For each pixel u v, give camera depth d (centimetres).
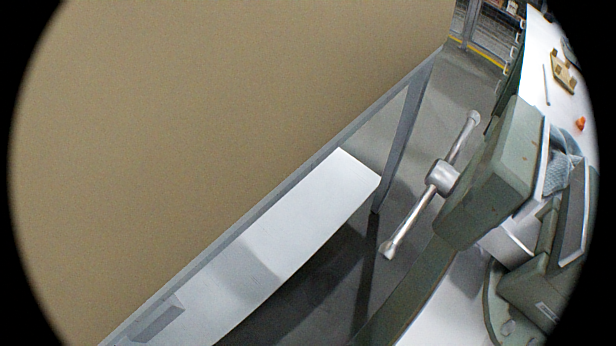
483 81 183.6
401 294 85.1
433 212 123.3
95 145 12.5
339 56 26.3
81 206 13.4
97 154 12.9
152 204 19.0
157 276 24.2
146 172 17.0
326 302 103.6
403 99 168.2
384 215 124.3
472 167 19.5
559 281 11.2
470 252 24.3
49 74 7.7
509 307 18.3
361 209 126.7
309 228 98.2
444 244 94.0
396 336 23.3
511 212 13.4
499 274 20.8
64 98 9.3
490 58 207.9
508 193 12.7
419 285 86.2
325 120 32.2
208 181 22.9
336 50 25.3
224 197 26.0
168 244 23.1
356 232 120.5
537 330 15.6
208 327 78.0
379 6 25.6
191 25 13.2
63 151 10.6
